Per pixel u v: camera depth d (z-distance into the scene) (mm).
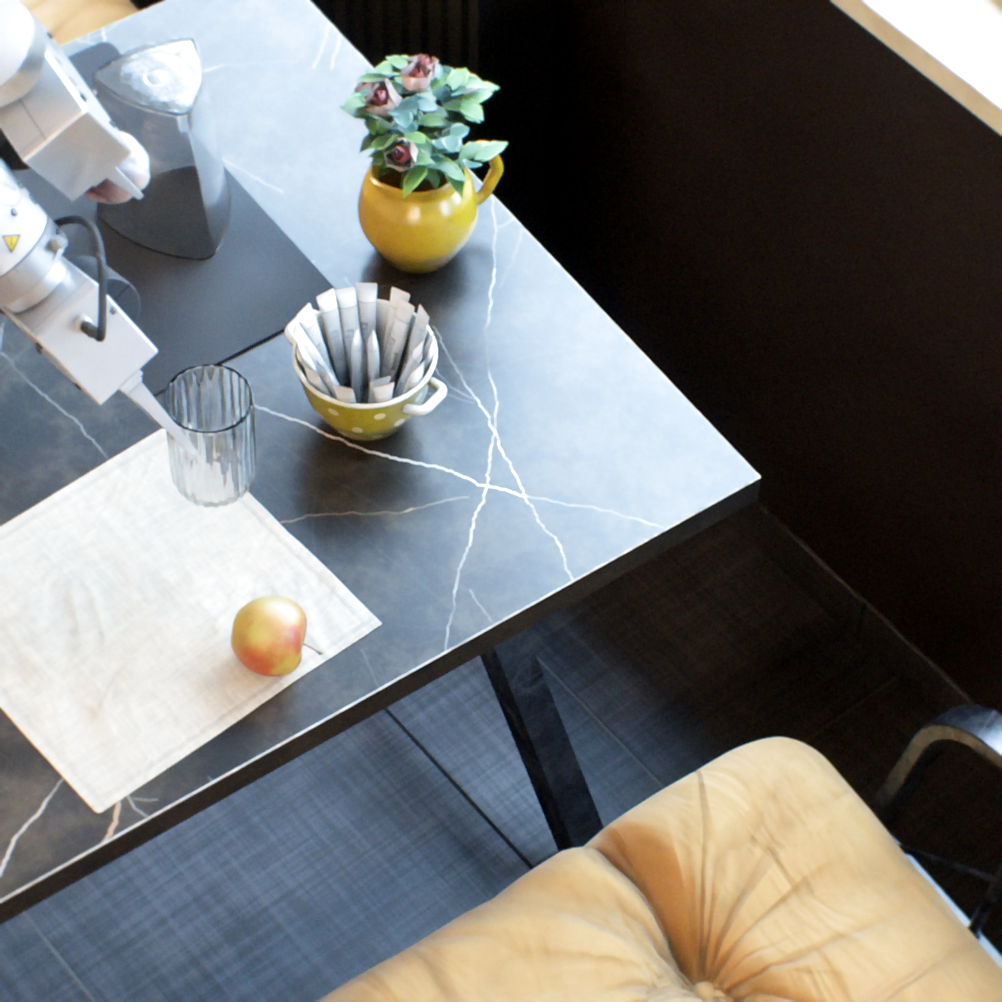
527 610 2148
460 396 2275
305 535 2183
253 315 2321
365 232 2324
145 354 1930
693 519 2210
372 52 2987
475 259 2369
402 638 2124
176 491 2206
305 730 2071
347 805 2893
